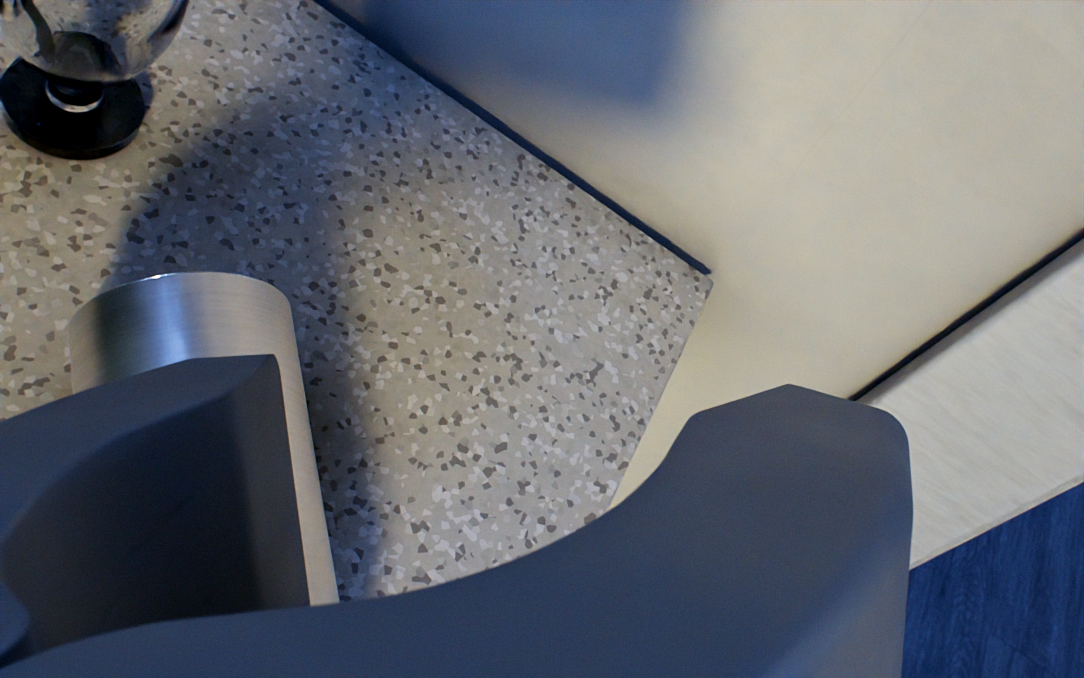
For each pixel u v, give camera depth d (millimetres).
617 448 347
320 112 353
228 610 142
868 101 338
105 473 119
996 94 322
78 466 114
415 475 311
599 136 382
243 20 355
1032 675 1603
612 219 390
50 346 280
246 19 356
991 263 363
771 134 358
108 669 83
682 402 464
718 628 88
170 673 83
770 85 345
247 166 331
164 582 130
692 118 364
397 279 337
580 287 369
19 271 285
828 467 120
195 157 324
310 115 350
